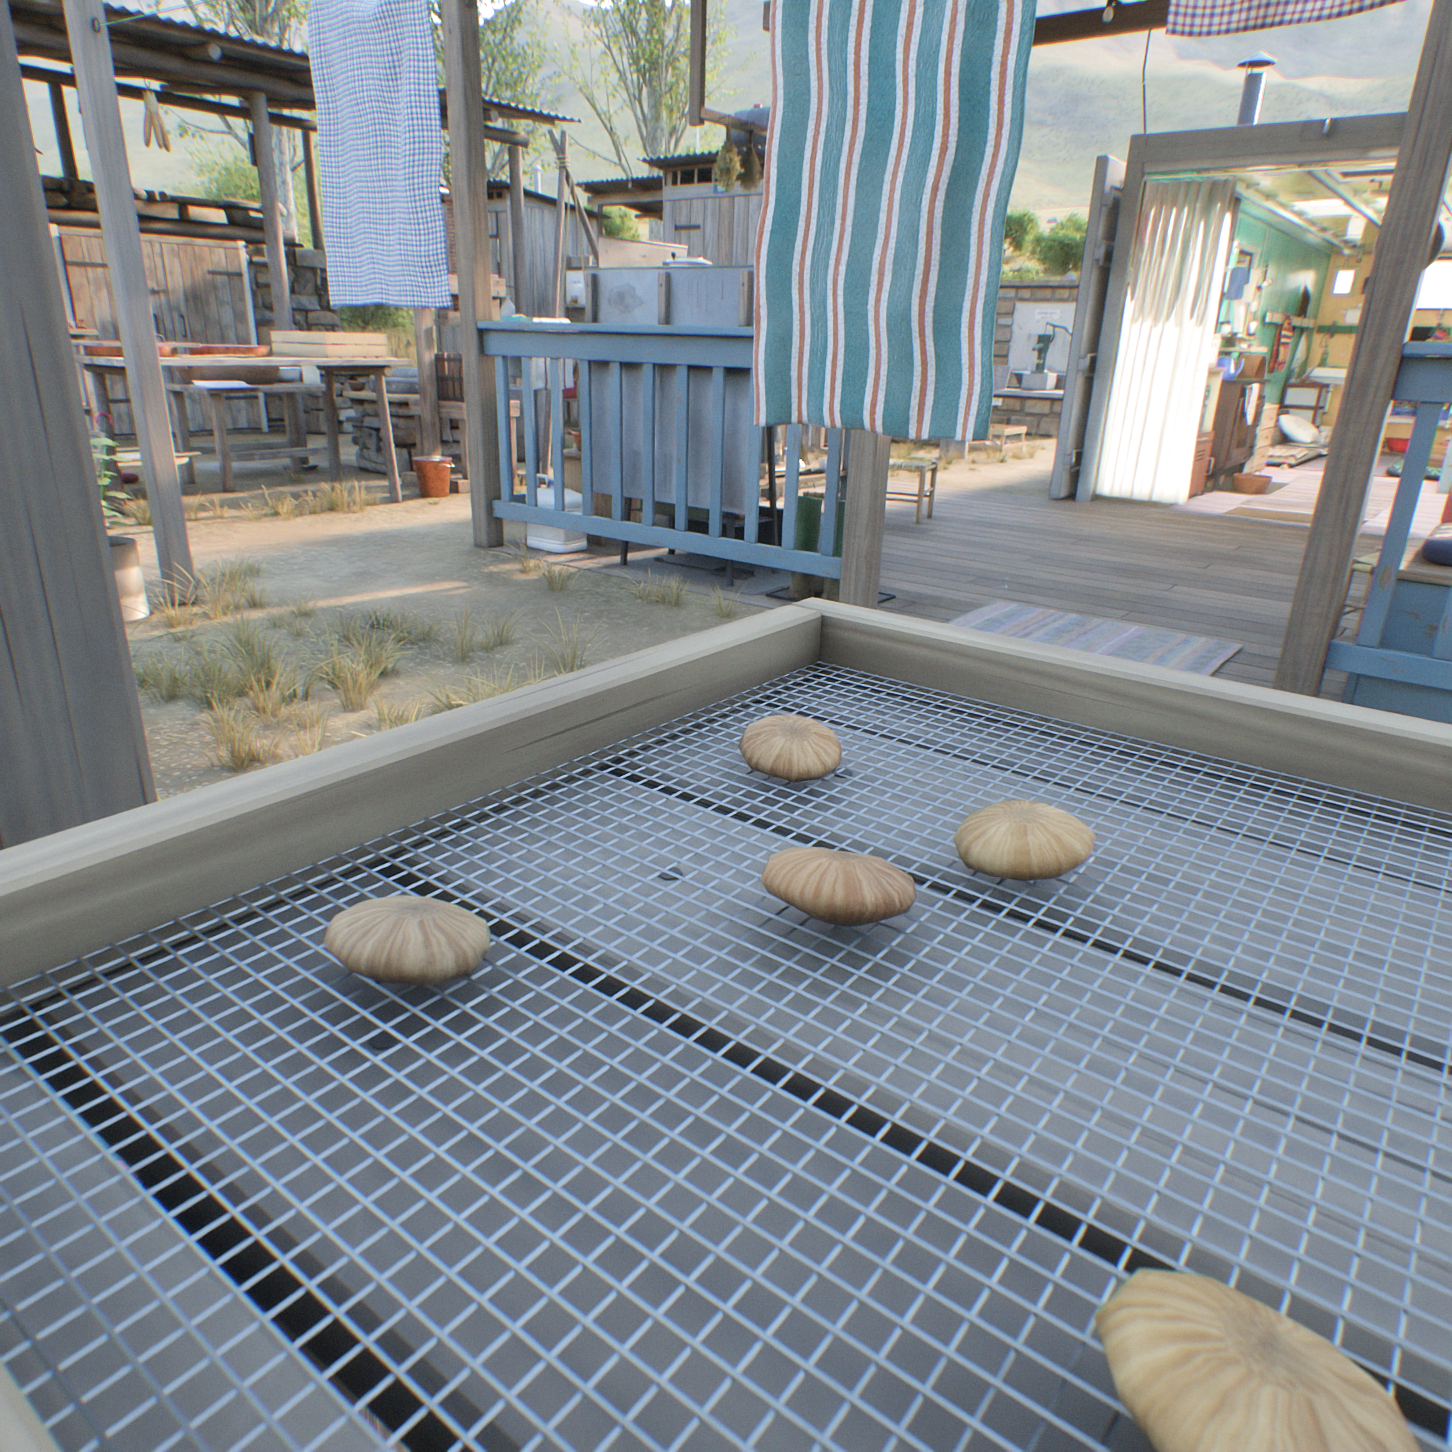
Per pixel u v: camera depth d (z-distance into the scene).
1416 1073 0.240
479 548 4.488
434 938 0.241
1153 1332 0.143
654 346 3.670
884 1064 0.238
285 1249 0.188
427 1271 0.182
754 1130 0.217
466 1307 0.176
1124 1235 0.182
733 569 3.899
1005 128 1.499
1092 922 0.300
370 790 0.311
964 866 0.329
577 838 0.340
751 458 3.556
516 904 0.300
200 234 8.219
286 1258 0.173
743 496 3.687
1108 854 0.340
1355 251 9.934
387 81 2.224
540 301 10.307
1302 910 0.309
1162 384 5.946
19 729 0.648
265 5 10.576
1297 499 6.716
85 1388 0.161
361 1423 0.147
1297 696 0.393
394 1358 0.169
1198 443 6.364
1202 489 6.722
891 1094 0.229
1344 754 0.374
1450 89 2.174
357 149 2.337
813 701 0.475
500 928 0.299
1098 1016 0.257
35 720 0.654
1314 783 0.382
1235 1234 0.195
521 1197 0.199
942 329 1.640
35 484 0.623
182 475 6.350
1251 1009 0.246
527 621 3.383
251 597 3.459
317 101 2.377
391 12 2.154
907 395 1.695
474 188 3.990
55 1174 0.189
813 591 3.765
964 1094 0.215
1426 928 0.301
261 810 0.283
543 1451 0.154
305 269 8.957
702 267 3.530
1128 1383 0.139
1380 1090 0.234
